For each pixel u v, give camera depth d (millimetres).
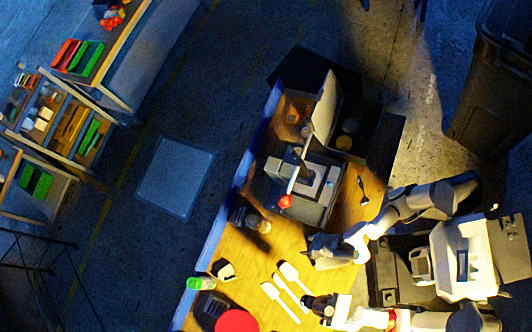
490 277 745
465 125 1935
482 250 782
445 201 894
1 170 2500
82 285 2564
